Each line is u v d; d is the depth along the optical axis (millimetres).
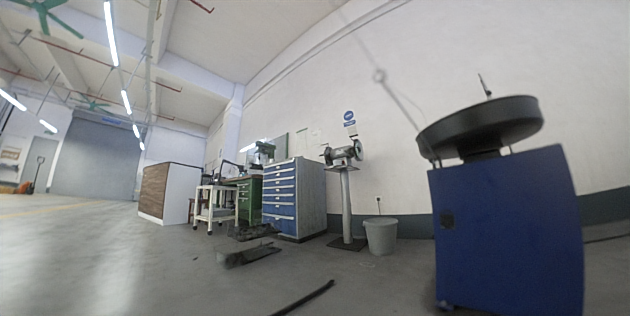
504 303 257
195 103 5557
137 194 4323
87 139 3196
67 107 2437
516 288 246
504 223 330
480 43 1095
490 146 478
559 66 585
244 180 2199
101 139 3638
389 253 1022
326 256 1125
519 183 313
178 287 543
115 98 4050
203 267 808
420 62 1535
